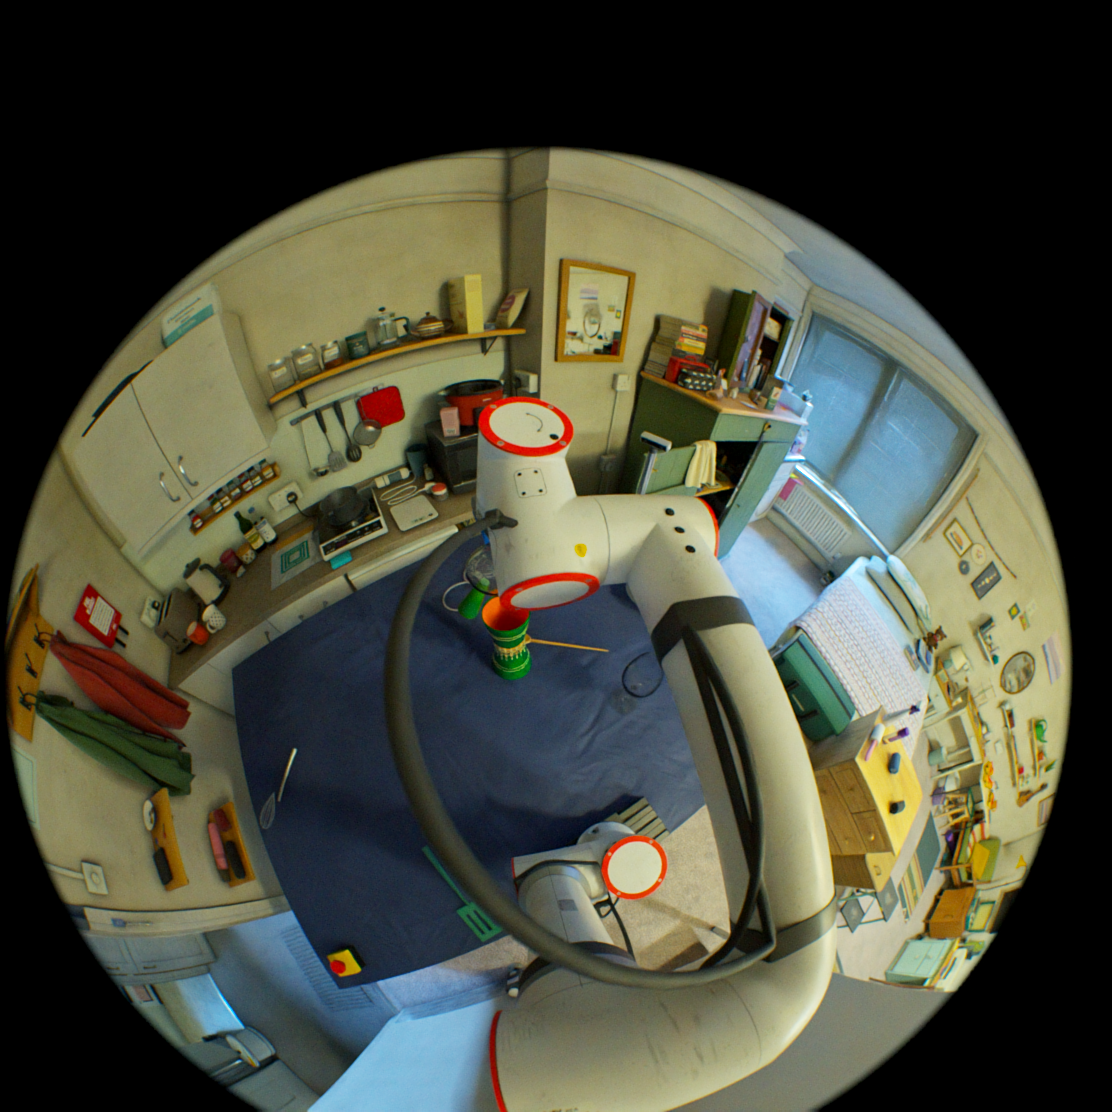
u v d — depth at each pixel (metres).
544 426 0.217
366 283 0.420
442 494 1.165
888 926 0.870
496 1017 0.114
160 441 0.309
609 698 0.857
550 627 0.951
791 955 0.093
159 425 0.263
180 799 0.645
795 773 0.138
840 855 1.025
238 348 0.314
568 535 0.214
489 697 0.851
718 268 0.462
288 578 1.013
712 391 0.872
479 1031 0.661
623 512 0.218
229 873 0.664
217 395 0.364
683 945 1.163
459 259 0.465
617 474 1.681
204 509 0.773
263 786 0.700
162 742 0.575
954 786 1.107
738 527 1.965
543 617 0.966
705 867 1.362
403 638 0.094
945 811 1.091
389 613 0.966
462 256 0.454
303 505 1.128
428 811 0.066
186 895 0.419
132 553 0.573
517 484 0.215
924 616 1.259
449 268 0.495
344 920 0.563
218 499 0.793
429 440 1.135
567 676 0.883
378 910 0.589
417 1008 0.930
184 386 0.239
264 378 0.544
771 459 1.343
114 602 0.486
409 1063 0.446
